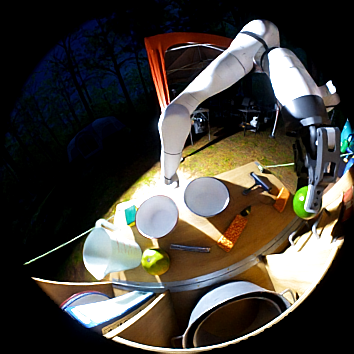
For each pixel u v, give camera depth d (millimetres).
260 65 67
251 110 1580
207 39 413
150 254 174
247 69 82
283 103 59
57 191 2799
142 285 139
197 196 341
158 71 721
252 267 122
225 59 81
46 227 953
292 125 57
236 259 156
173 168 412
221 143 1947
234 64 81
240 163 1357
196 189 348
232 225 221
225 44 443
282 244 122
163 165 411
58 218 1223
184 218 292
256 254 143
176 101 217
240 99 1617
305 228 93
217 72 107
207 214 271
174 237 250
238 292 60
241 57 64
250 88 4127
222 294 72
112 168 2314
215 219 263
